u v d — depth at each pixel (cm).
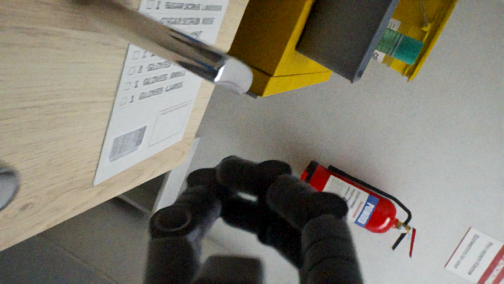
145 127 51.6
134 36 29.8
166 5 43.0
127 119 46.7
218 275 11.0
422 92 164.9
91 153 43.5
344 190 164.9
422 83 164.3
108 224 181.3
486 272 169.3
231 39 64.2
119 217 189.3
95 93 39.2
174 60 29.4
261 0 71.9
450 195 168.4
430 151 167.8
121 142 47.9
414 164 170.4
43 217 41.0
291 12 70.8
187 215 23.2
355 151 176.5
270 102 183.7
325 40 75.5
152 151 56.8
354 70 74.5
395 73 166.6
